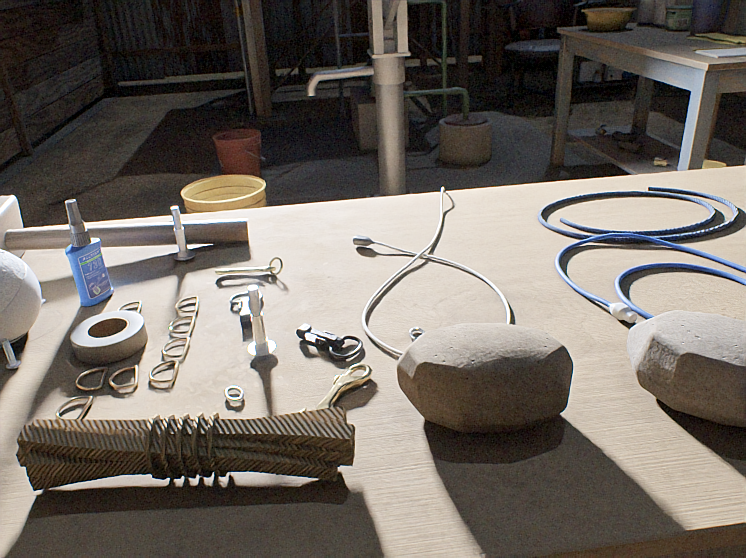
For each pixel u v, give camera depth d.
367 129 3.986
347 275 0.684
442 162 3.738
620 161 2.955
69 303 0.657
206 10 6.643
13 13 4.378
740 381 0.411
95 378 0.533
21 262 0.589
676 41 2.626
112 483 0.422
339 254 0.734
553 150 3.542
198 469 0.399
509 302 0.613
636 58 2.612
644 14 3.210
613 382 0.493
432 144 4.106
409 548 0.364
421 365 0.431
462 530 0.373
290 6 6.729
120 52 6.699
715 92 2.188
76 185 3.695
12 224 0.741
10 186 3.741
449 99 5.360
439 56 6.567
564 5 4.868
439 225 0.788
